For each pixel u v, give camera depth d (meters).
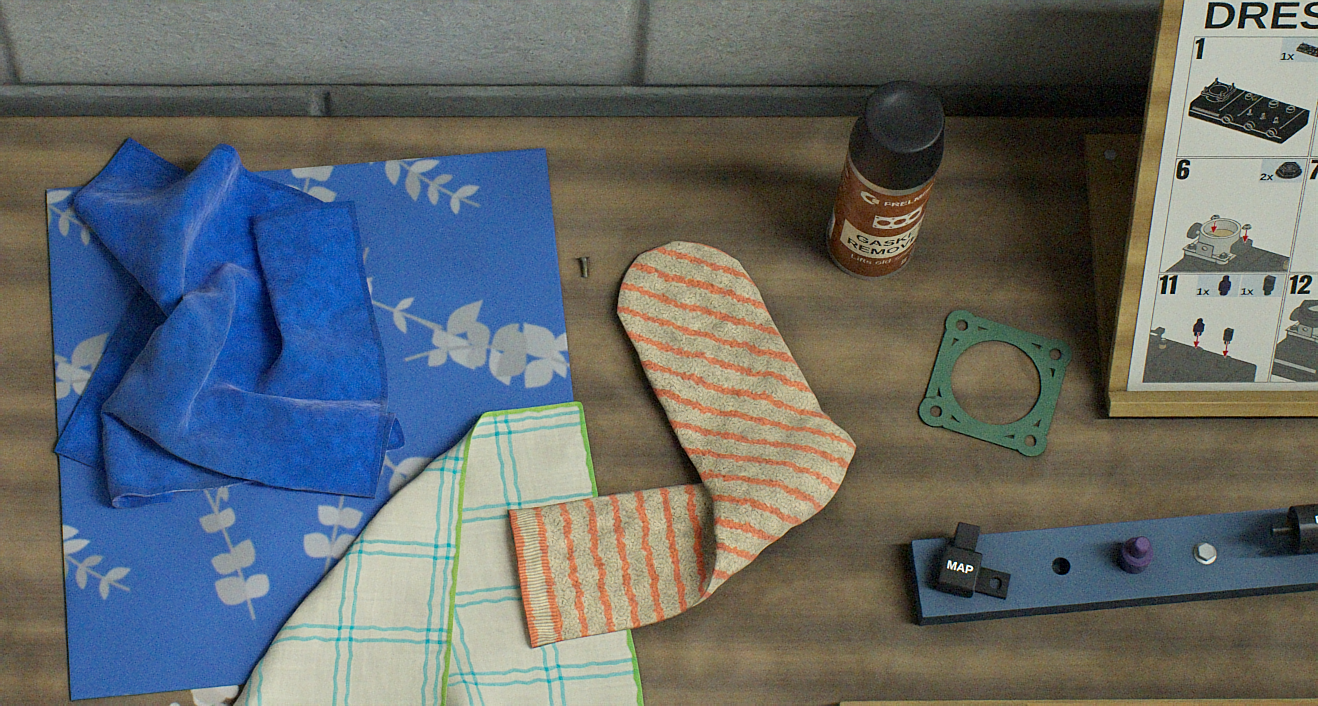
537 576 2.113
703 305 2.189
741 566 2.108
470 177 2.229
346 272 2.193
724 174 2.237
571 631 2.101
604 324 2.192
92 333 2.179
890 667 2.107
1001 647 2.114
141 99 2.271
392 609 2.109
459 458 2.131
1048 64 2.239
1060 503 2.153
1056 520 2.148
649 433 2.164
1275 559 2.123
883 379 2.183
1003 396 2.180
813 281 2.208
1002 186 2.239
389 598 2.111
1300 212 2.085
